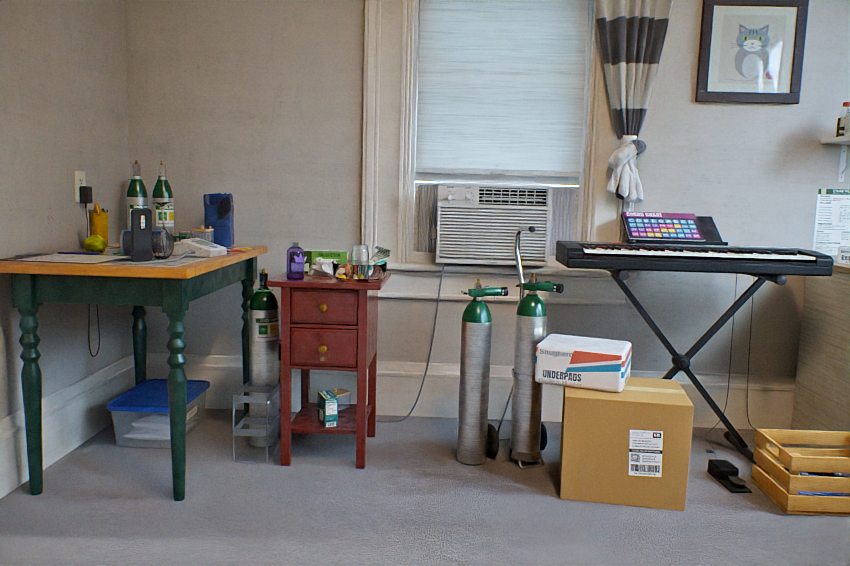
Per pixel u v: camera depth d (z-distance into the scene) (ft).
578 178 10.211
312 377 10.495
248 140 10.140
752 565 6.514
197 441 9.242
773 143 9.886
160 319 10.528
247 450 8.942
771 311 10.189
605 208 10.032
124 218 10.153
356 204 10.203
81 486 7.790
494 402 10.445
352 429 8.540
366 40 9.820
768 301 10.172
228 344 10.540
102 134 9.448
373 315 8.915
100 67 9.339
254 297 8.866
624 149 9.506
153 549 6.498
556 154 10.091
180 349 7.271
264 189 10.223
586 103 10.049
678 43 9.759
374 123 9.985
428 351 10.445
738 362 10.302
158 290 7.228
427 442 9.440
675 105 9.867
